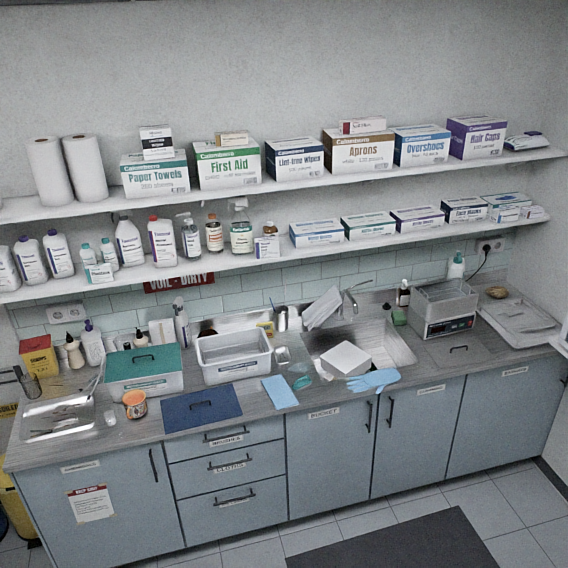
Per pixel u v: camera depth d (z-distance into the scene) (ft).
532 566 7.807
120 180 6.681
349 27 6.458
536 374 7.943
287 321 8.175
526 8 6.934
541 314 8.366
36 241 6.479
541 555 7.950
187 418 6.607
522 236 8.768
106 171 6.577
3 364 7.607
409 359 7.842
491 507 8.683
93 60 5.904
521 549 8.040
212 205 7.193
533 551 8.008
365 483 8.226
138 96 6.224
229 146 6.369
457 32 6.853
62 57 5.808
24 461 6.112
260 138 6.885
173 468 6.892
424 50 6.860
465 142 7.054
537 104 7.736
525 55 7.279
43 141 5.813
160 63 6.103
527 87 7.546
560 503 8.714
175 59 6.123
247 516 7.856
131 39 5.897
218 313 8.132
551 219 8.043
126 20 5.788
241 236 6.961
